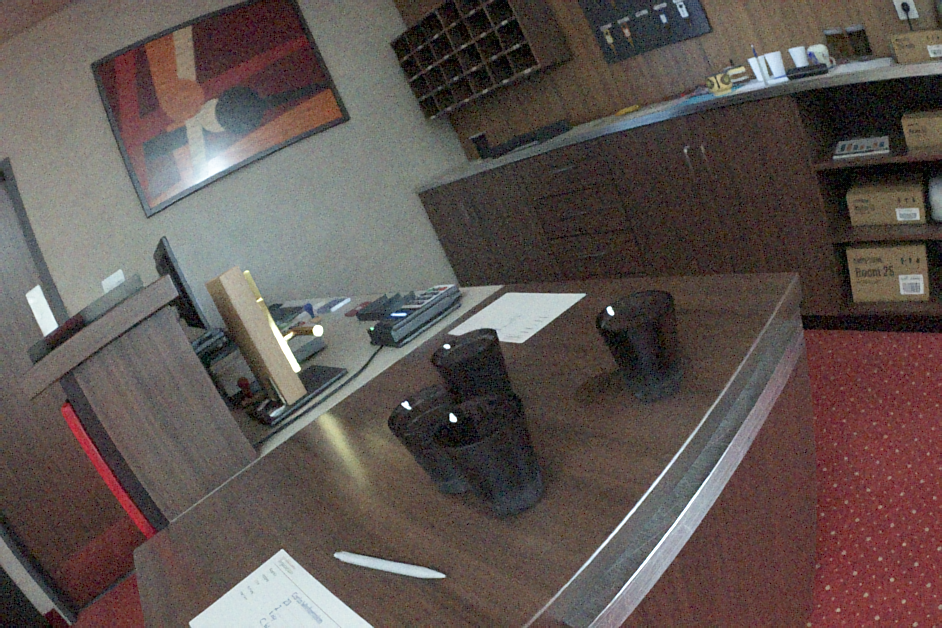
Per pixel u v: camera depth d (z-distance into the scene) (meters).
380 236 2.908
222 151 2.352
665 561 0.393
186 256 2.291
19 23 1.494
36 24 1.617
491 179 2.537
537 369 0.696
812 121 1.441
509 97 2.724
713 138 1.615
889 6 1.119
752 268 1.764
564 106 2.508
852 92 1.449
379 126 2.876
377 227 2.896
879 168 1.518
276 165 2.541
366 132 2.831
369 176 2.855
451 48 2.639
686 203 1.841
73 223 1.928
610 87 2.257
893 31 1.167
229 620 0.447
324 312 1.618
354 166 2.800
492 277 2.947
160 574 0.573
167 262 1.552
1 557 1.603
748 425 0.470
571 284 0.929
